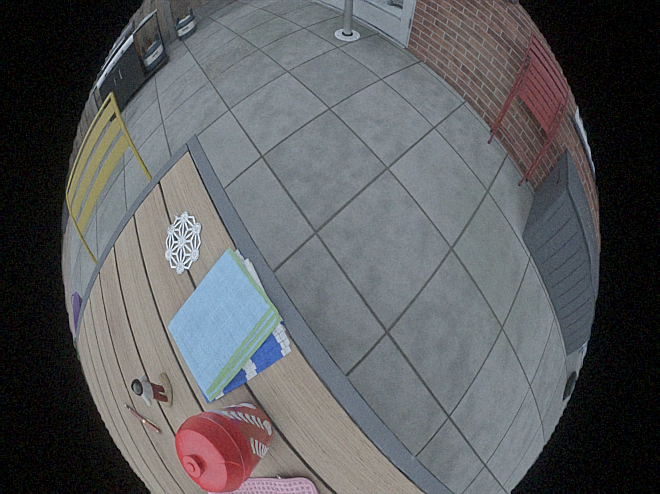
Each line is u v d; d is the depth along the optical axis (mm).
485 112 1477
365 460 268
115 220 1187
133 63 1347
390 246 1165
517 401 861
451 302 1077
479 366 963
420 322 1048
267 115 1435
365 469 263
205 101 1519
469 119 1516
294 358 318
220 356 301
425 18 1390
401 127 1422
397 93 1539
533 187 1345
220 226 379
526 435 743
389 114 1456
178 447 124
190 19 1882
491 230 1209
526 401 847
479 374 950
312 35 1815
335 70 1607
